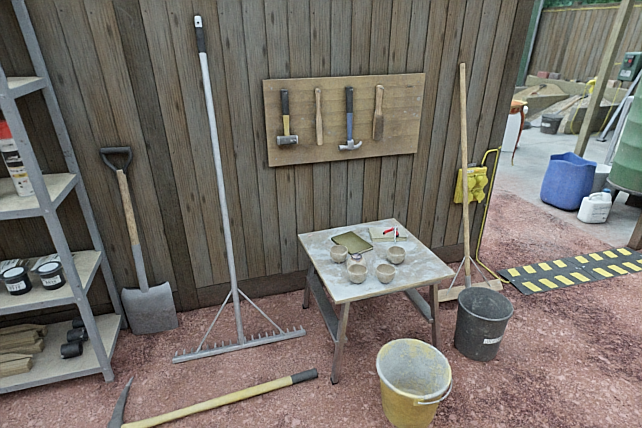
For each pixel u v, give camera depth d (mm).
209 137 1901
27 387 1740
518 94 7448
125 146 1809
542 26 7507
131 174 1871
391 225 2181
